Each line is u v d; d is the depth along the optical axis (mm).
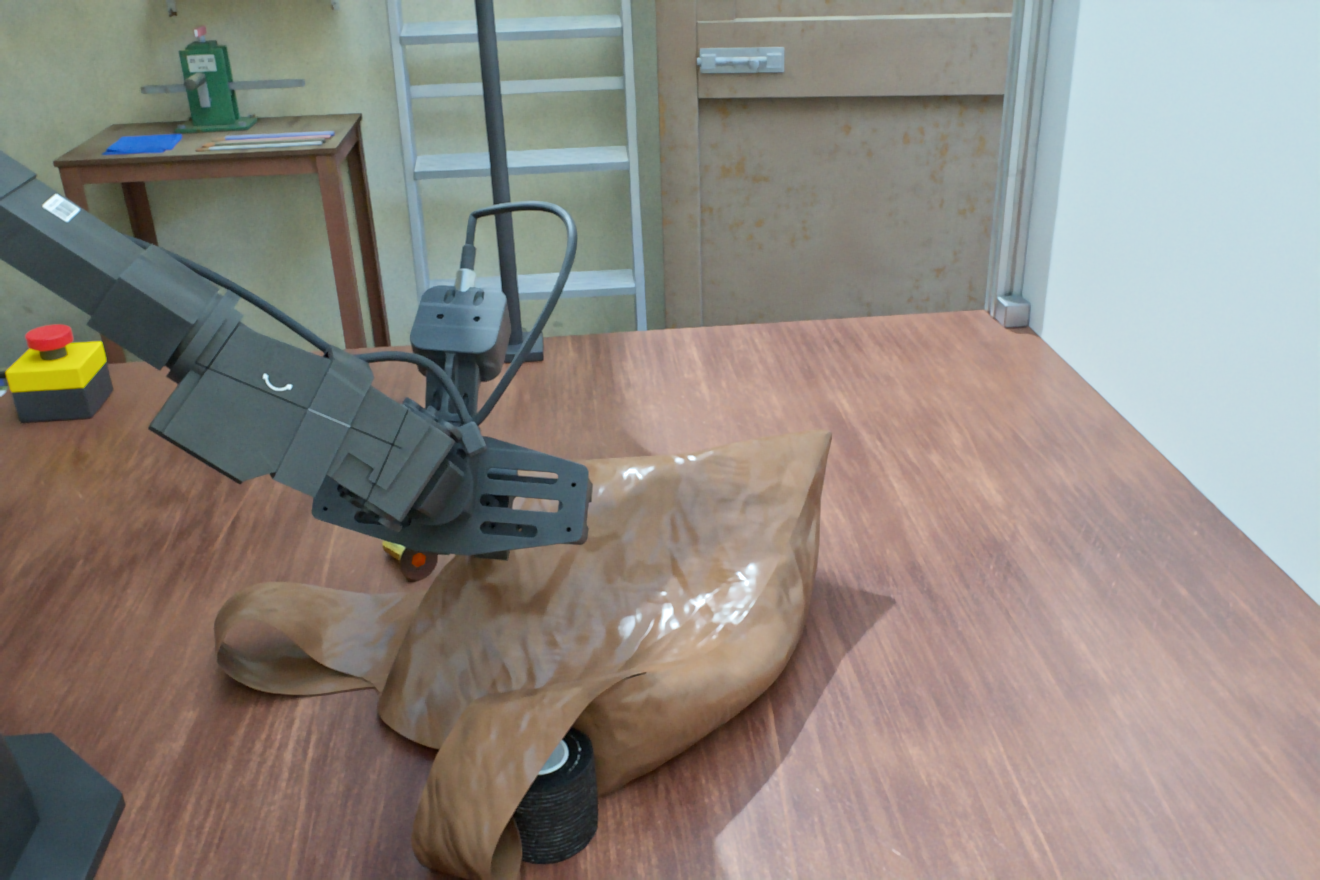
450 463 589
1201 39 917
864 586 856
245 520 969
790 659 782
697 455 812
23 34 2344
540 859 628
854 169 2329
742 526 791
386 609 821
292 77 2419
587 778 623
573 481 651
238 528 958
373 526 652
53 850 636
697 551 787
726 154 2340
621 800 670
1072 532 914
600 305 2683
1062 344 1216
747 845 637
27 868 625
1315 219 793
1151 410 1038
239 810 672
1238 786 666
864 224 2375
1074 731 711
